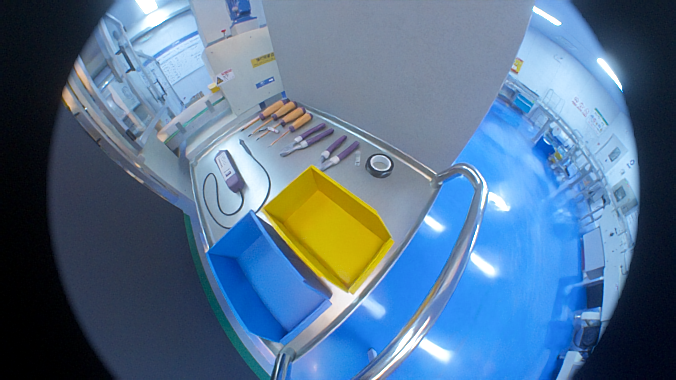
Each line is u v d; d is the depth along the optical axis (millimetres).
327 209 266
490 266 800
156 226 166
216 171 341
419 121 264
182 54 1319
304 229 248
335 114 437
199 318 132
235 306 125
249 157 358
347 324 724
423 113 245
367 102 323
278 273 208
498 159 1418
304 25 241
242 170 334
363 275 178
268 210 205
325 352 618
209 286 220
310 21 224
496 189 1176
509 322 496
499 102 2757
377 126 357
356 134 379
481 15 62
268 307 177
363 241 234
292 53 345
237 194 296
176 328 80
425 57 166
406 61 192
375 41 195
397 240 235
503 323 513
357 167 320
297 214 263
